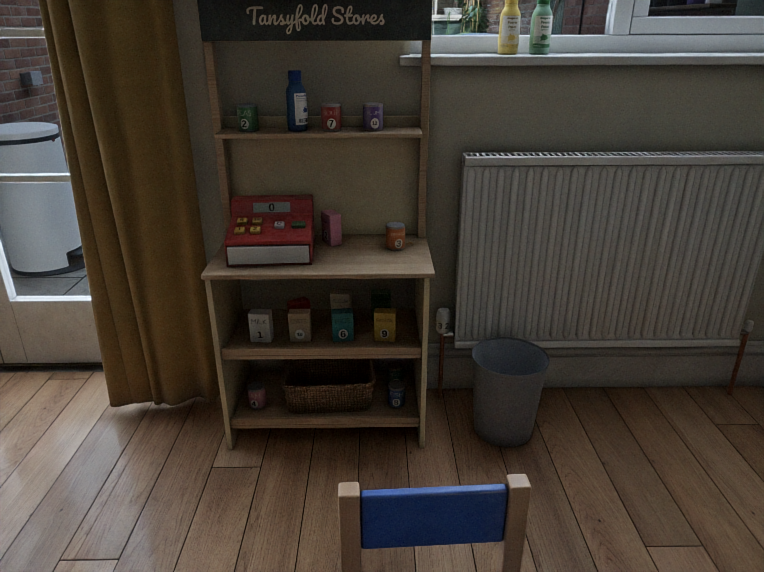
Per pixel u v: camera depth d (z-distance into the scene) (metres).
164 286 1.699
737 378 1.995
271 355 1.594
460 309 1.790
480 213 1.666
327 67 1.588
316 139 1.629
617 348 1.946
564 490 1.559
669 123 1.661
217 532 1.431
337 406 1.729
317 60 1.581
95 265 1.672
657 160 1.604
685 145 1.687
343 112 1.637
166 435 1.771
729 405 1.904
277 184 1.680
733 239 1.703
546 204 1.661
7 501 1.527
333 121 1.530
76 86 1.465
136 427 1.807
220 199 1.735
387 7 1.448
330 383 1.877
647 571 1.326
